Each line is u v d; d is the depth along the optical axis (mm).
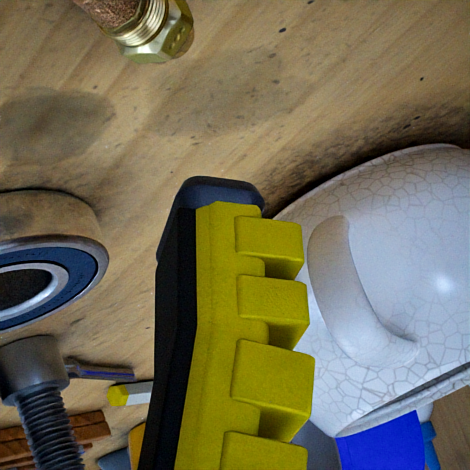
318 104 276
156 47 183
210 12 210
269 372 124
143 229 317
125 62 217
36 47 198
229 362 124
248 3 212
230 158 289
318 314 306
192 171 288
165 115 248
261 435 129
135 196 290
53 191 262
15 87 209
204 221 137
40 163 247
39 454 366
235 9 213
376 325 263
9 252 250
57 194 262
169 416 119
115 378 466
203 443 117
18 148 235
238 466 115
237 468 115
